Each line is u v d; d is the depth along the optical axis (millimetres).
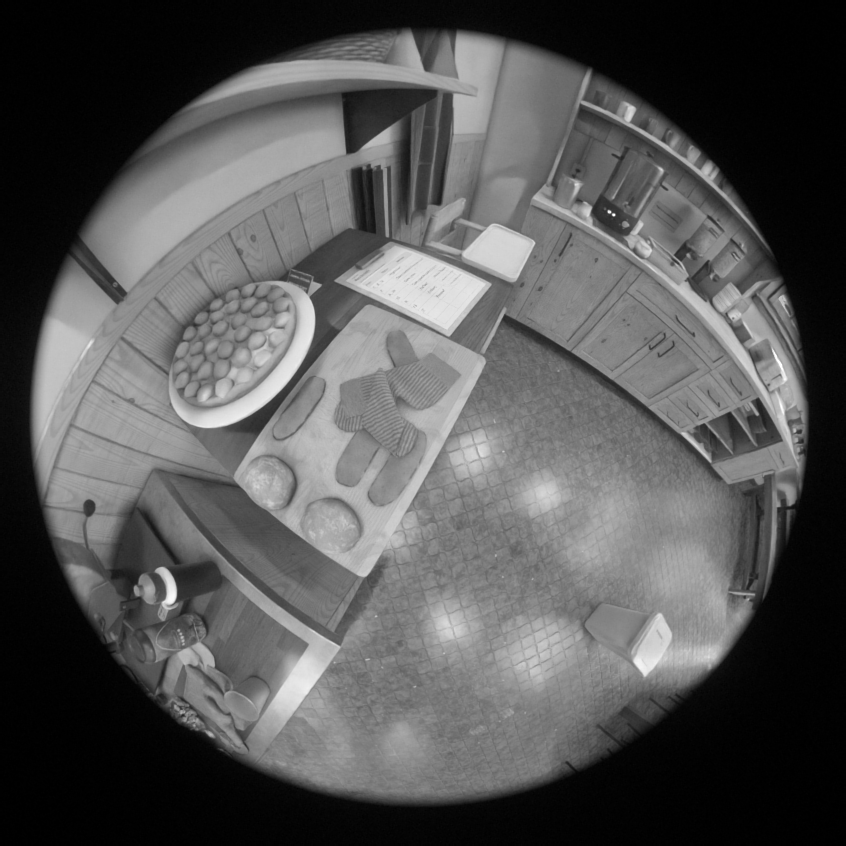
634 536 1126
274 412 392
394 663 848
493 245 824
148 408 332
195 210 233
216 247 320
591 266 929
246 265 413
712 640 675
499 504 1184
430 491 1190
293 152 306
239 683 234
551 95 471
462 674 833
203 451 539
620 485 1248
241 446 365
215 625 280
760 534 1039
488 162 1019
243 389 285
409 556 1068
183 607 266
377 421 345
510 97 576
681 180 447
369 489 333
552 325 1390
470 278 541
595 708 653
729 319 714
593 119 480
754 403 738
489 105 644
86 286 123
